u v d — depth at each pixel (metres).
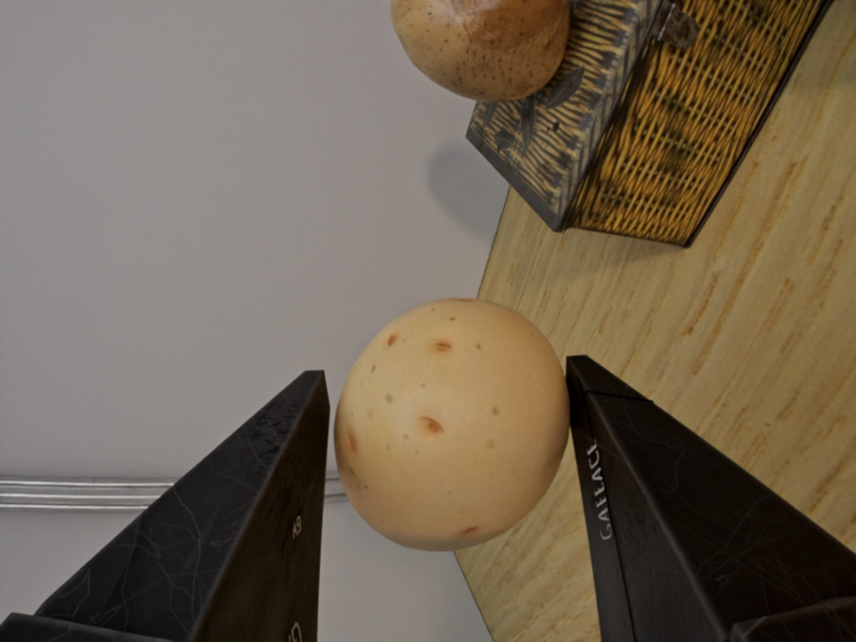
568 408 0.098
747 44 0.178
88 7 0.261
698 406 0.250
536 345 0.095
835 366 0.178
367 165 0.395
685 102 0.192
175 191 0.350
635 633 0.064
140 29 0.282
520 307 0.428
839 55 0.171
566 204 0.210
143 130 0.318
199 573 0.054
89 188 0.323
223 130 0.341
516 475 0.087
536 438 0.088
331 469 0.563
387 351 0.097
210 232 0.377
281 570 0.073
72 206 0.324
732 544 0.051
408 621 0.435
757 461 0.212
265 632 0.063
